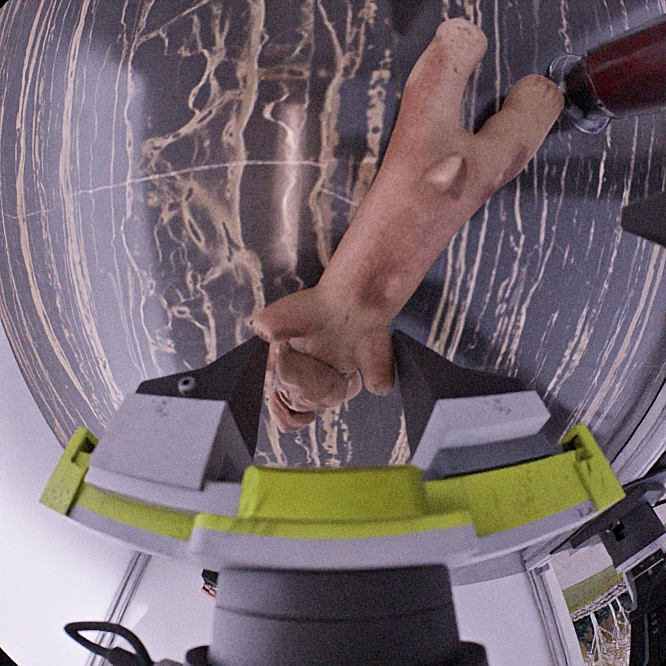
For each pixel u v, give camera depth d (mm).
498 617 336
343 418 197
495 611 351
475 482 64
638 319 148
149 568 393
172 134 118
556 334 159
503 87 99
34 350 197
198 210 138
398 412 192
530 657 224
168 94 107
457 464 68
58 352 194
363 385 183
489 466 66
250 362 100
